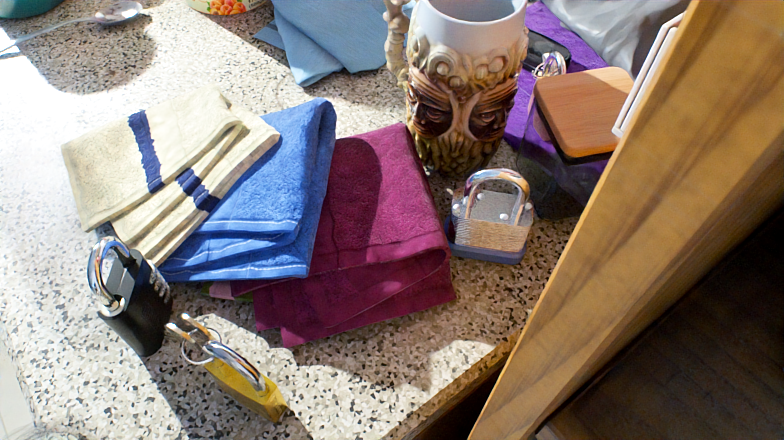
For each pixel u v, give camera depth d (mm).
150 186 366
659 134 72
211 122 372
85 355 324
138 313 297
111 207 365
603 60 478
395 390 315
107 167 386
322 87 459
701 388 167
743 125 62
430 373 321
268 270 320
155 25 504
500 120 354
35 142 419
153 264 317
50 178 400
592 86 340
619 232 88
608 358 151
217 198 346
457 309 344
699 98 64
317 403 310
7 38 490
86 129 428
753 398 166
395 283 330
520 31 315
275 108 444
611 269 94
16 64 470
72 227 375
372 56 472
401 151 360
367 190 355
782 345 175
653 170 76
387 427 303
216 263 335
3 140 420
